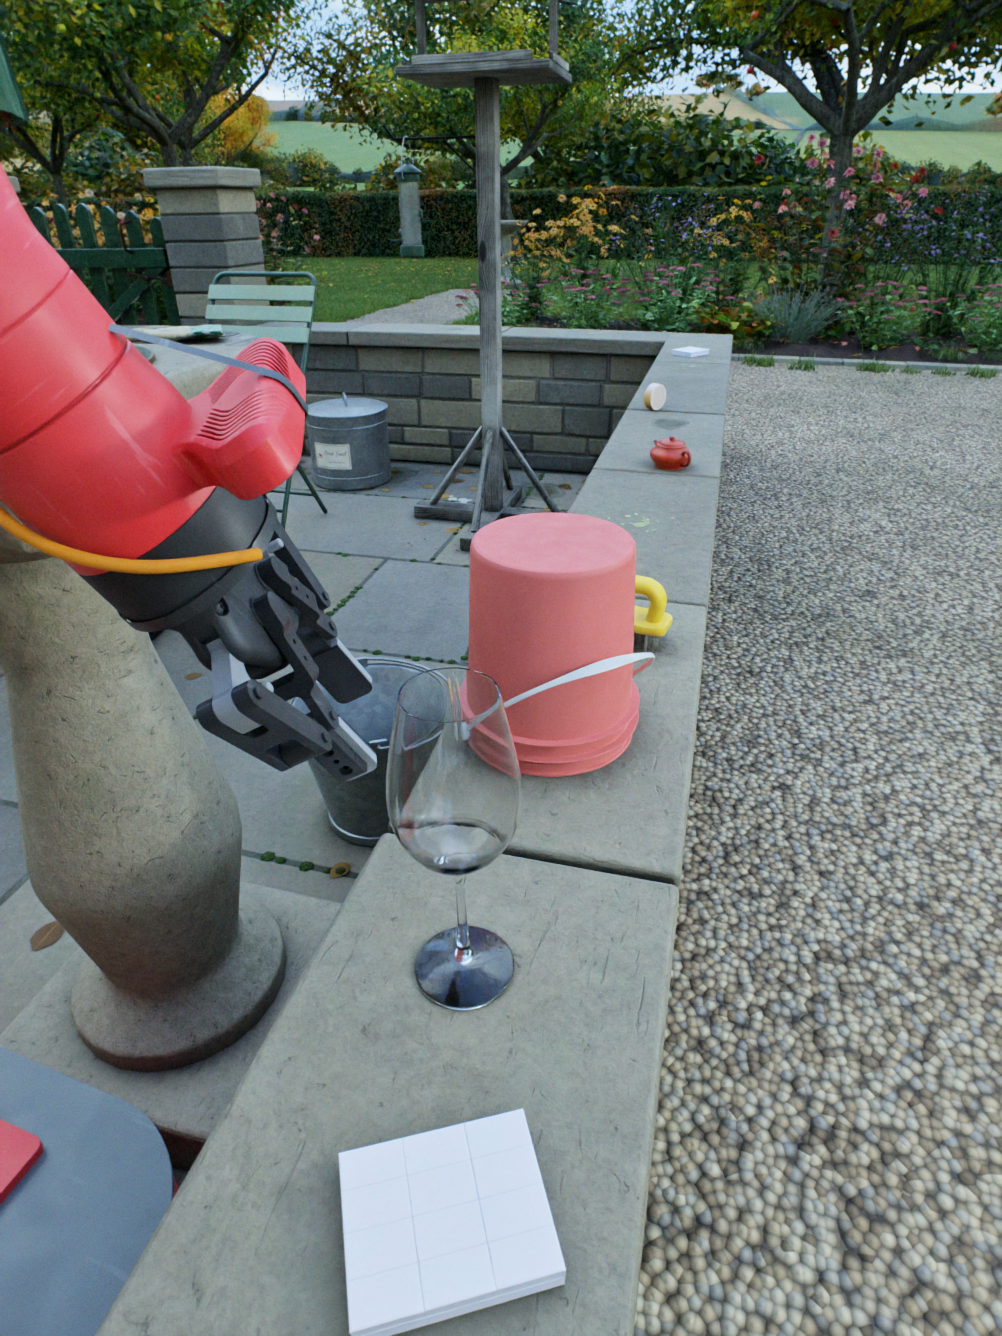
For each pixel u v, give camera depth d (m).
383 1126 0.456
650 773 0.740
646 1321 0.746
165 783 0.847
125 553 0.280
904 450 3.385
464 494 3.192
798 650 1.876
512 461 3.474
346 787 1.357
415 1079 0.481
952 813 1.373
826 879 1.242
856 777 1.462
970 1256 0.790
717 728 1.601
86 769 0.796
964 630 1.960
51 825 0.816
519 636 0.678
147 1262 0.396
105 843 0.823
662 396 2.017
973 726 1.601
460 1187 0.411
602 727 0.729
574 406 3.298
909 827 1.343
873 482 2.997
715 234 6.130
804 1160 0.874
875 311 5.474
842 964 1.102
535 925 0.586
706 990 1.068
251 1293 0.384
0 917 1.305
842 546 2.440
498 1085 0.478
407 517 2.960
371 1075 0.484
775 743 1.556
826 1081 0.953
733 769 1.486
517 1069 0.487
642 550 1.214
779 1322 0.744
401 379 3.419
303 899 1.212
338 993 0.535
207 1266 0.394
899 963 1.102
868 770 1.479
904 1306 0.754
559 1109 0.465
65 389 0.248
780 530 2.559
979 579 2.225
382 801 1.380
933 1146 0.885
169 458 0.276
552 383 3.267
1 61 1.546
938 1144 0.887
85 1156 0.684
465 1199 0.406
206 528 0.290
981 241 5.411
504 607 0.673
